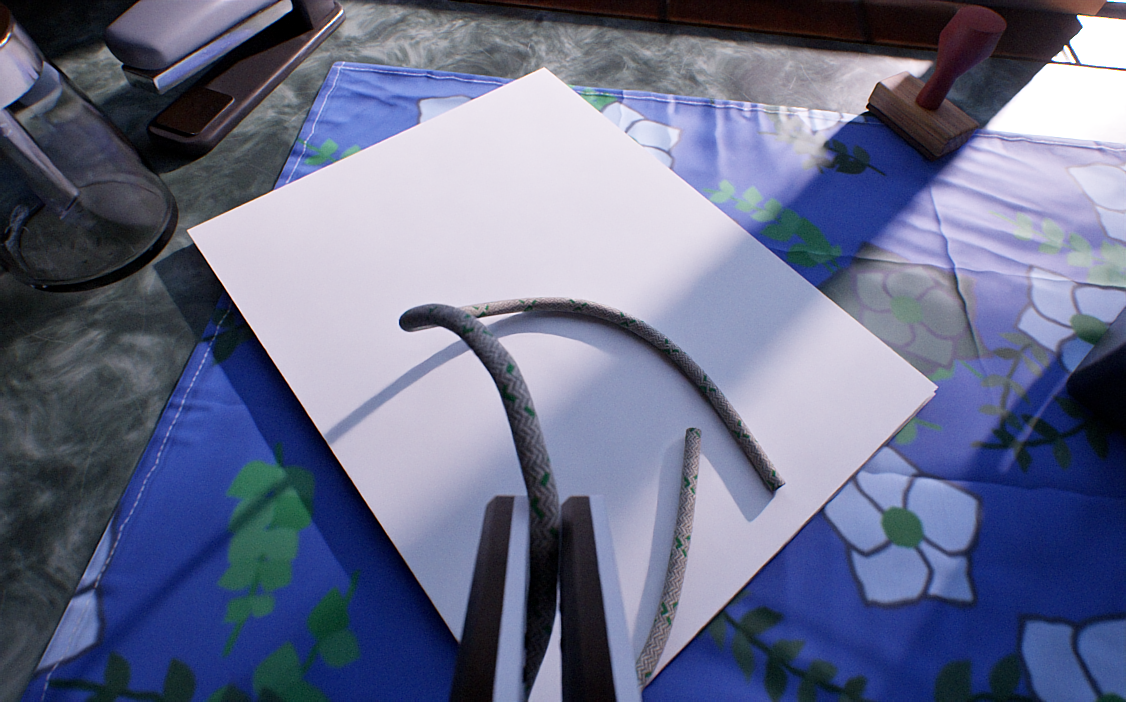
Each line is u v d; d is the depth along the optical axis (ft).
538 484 0.381
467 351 0.829
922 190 1.076
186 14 0.925
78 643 0.643
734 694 0.649
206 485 0.737
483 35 1.254
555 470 0.747
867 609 0.701
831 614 0.696
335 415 0.770
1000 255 1.002
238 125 1.075
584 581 0.317
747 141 1.120
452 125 1.067
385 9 1.284
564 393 0.803
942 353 0.893
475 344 0.436
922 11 1.392
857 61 1.276
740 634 0.680
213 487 0.736
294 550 0.703
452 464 0.744
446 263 0.906
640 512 0.725
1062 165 1.132
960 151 1.136
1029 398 0.861
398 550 0.688
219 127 1.035
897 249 0.998
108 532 0.703
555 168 1.024
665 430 0.783
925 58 1.295
